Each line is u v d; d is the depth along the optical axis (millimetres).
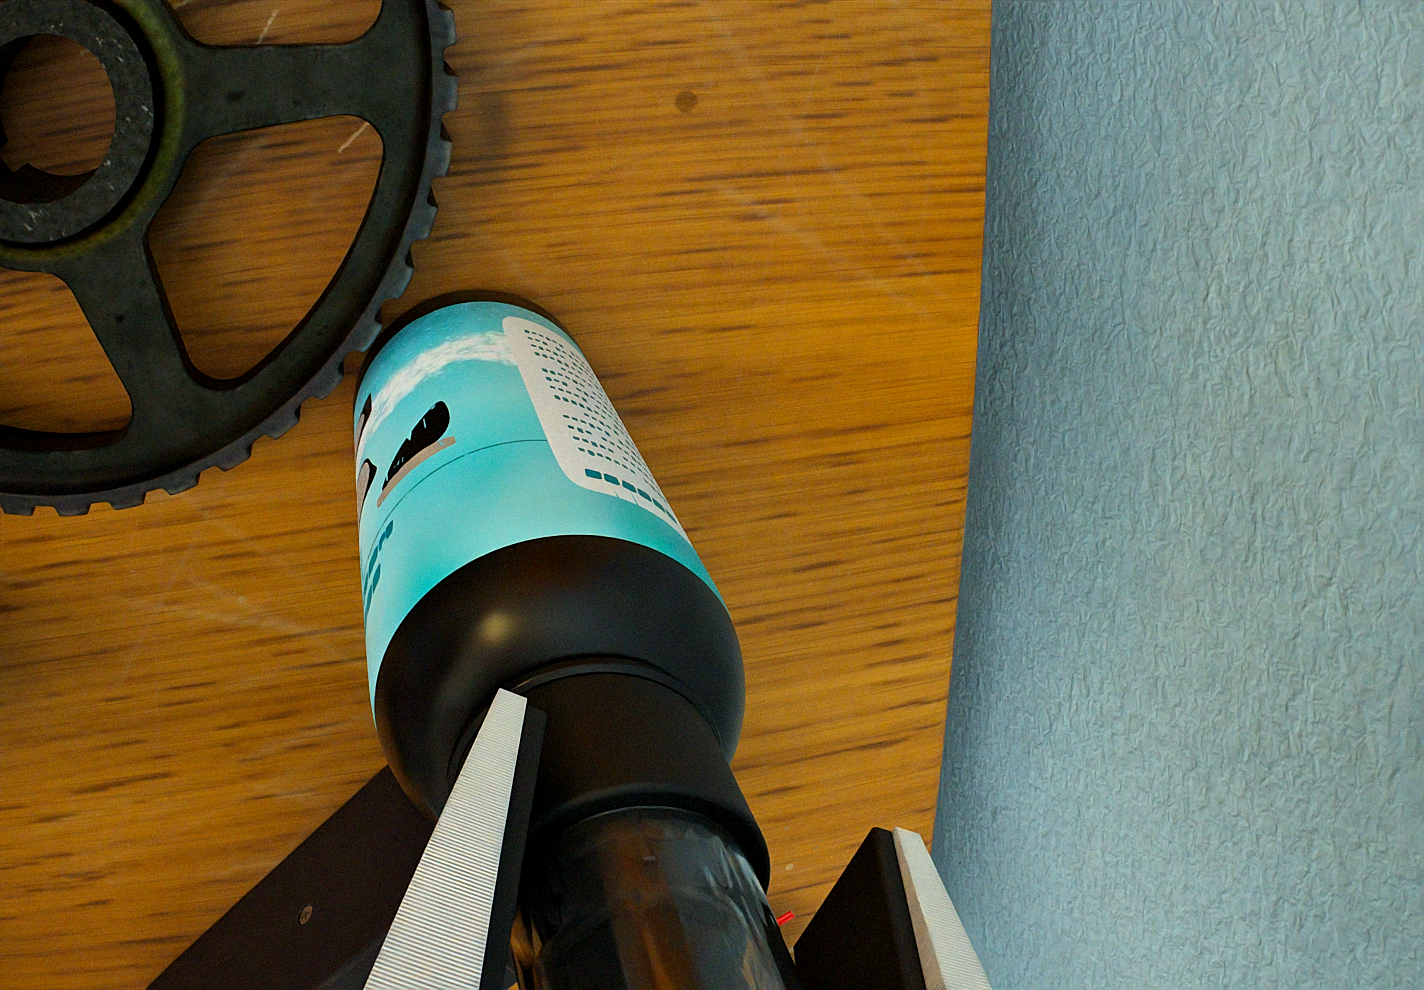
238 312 184
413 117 162
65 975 228
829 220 208
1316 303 179
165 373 167
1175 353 220
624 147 192
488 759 87
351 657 217
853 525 237
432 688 112
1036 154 256
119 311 160
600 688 108
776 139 199
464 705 111
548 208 193
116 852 219
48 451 165
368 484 153
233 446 170
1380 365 167
